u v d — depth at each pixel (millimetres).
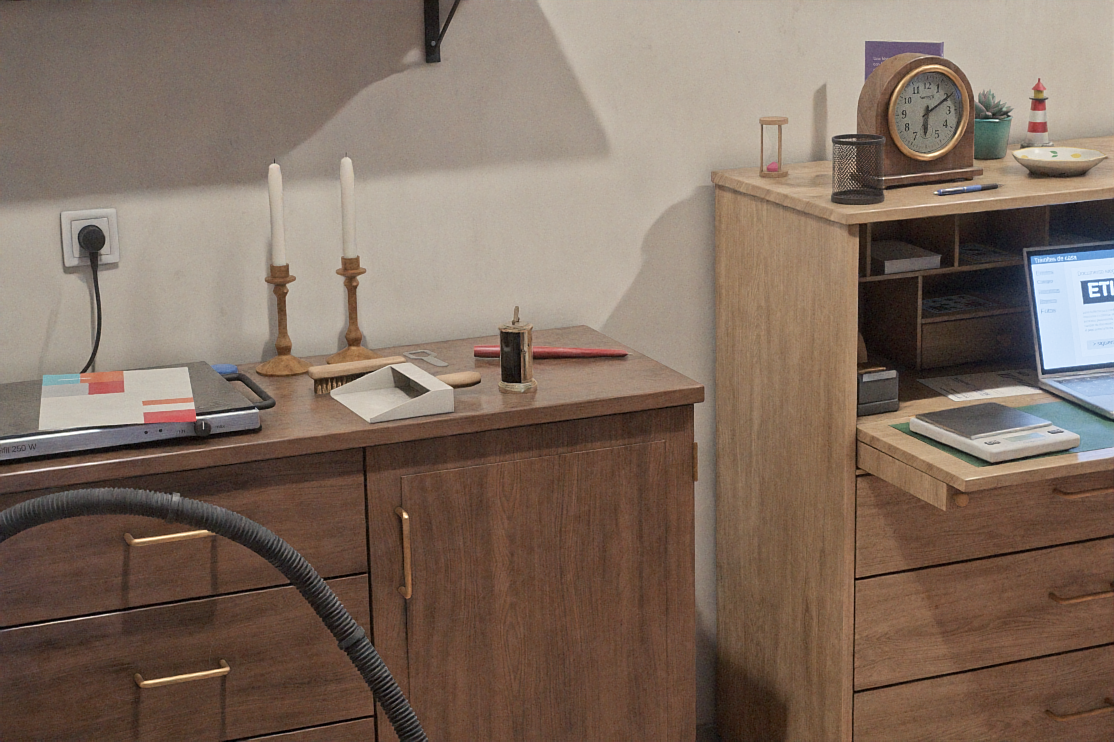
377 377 3285
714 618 3928
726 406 3775
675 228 3729
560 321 3685
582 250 3672
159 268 3403
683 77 3673
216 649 3089
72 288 3358
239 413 3052
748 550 3758
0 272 3311
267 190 3442
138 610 3032
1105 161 3720
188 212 3401
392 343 3578
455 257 3587
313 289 3506
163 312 3421
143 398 3112
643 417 3269
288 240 3473
